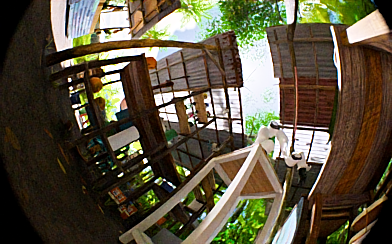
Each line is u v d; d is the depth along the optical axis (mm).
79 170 554
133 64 1128
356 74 185
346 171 264
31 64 128
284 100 1793
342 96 251
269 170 609
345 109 251
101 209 474
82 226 153
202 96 1675
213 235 559
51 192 116
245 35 5802
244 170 487
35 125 161
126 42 754
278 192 608
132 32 3071
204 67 2322
